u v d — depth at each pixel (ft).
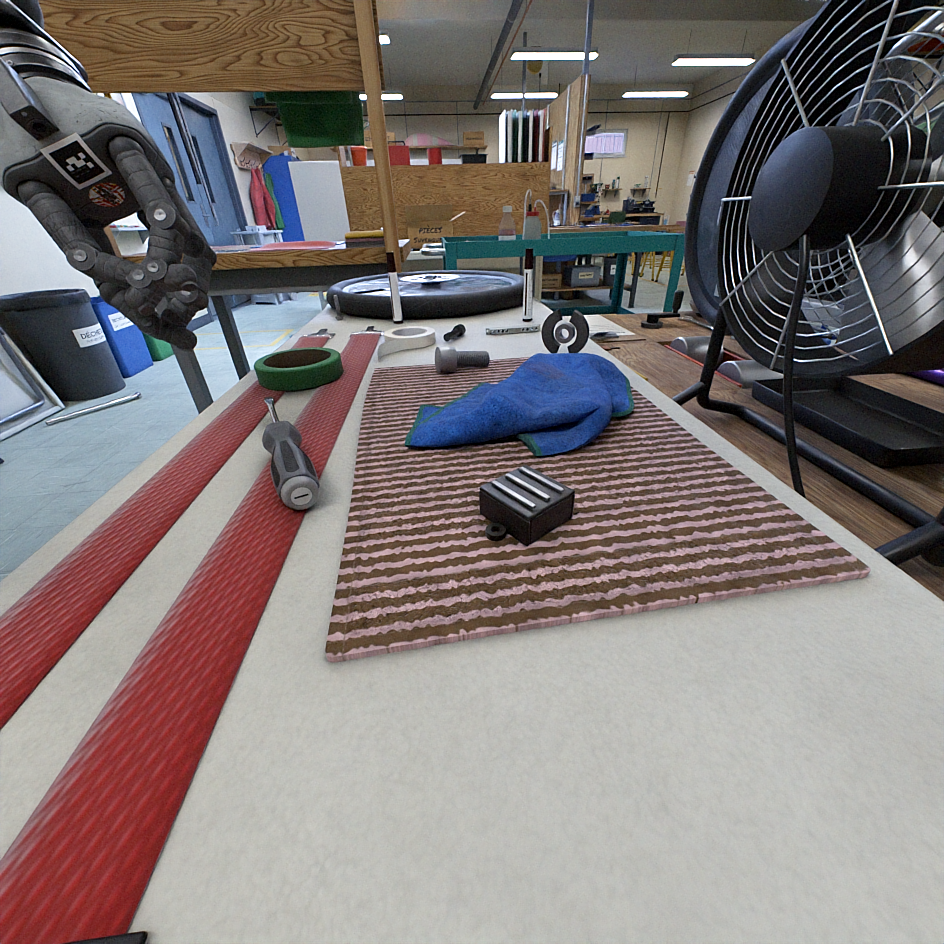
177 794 0.460
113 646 0.631
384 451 1.114
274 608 0.685
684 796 0.450
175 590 0.725
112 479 5.747
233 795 0.462
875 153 1.035
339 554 0.793
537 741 0.501
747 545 0.764
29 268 8.414
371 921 0.376
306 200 12.177
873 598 0.670
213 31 3.252
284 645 0.625
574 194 15.078
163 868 0.411
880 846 0.410
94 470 5.977
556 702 0.540
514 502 0.780
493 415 1.072
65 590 0.726
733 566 0.720
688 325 3.989
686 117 30.452
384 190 3.801
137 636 0.645
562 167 15.950
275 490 0.982
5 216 8.017
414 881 0.398
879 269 1.243
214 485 1.016
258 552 0.797
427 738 0.507
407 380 1.605
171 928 0.375
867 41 1.214
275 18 3.251
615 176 31.880
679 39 21.898
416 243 9.048
